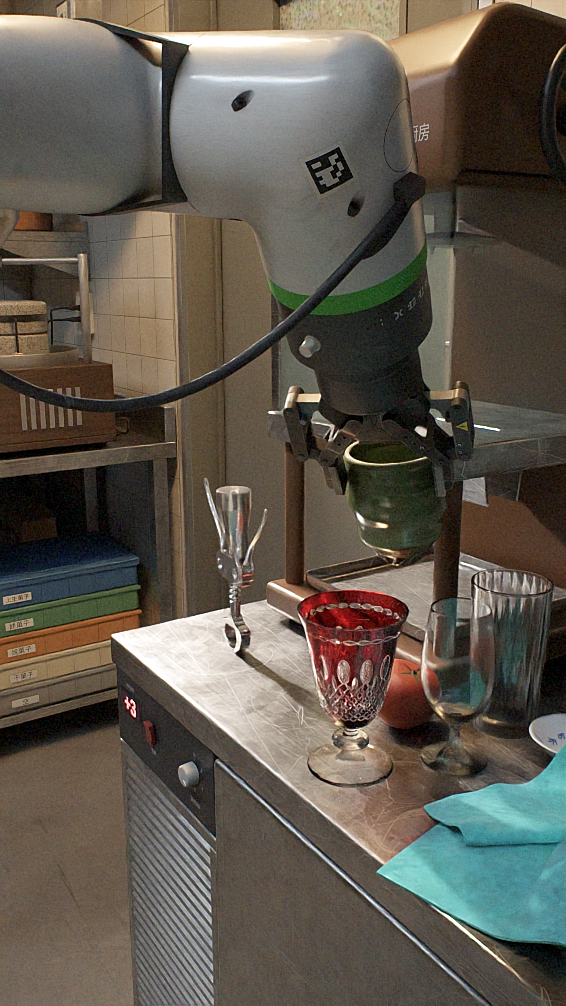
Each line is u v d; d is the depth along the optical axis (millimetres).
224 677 913
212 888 890
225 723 819
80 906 1750
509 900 576
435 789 711
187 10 1966
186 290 2103
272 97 463
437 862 615
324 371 584
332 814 679
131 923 1118
